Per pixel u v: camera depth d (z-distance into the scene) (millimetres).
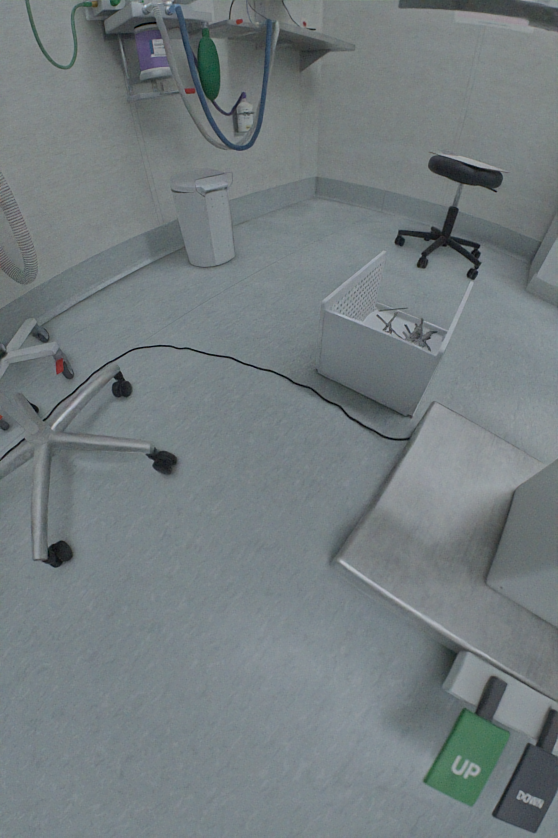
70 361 922
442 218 1682
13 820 212
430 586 441
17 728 328
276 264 1307
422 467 574
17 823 210
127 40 658
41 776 284
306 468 694
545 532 353
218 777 334
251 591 533
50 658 422
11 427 751
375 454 717
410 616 423
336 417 783
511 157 1194
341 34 1142
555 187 1154
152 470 684
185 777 329
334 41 991
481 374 892
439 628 401
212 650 466
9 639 428
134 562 554
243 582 543
